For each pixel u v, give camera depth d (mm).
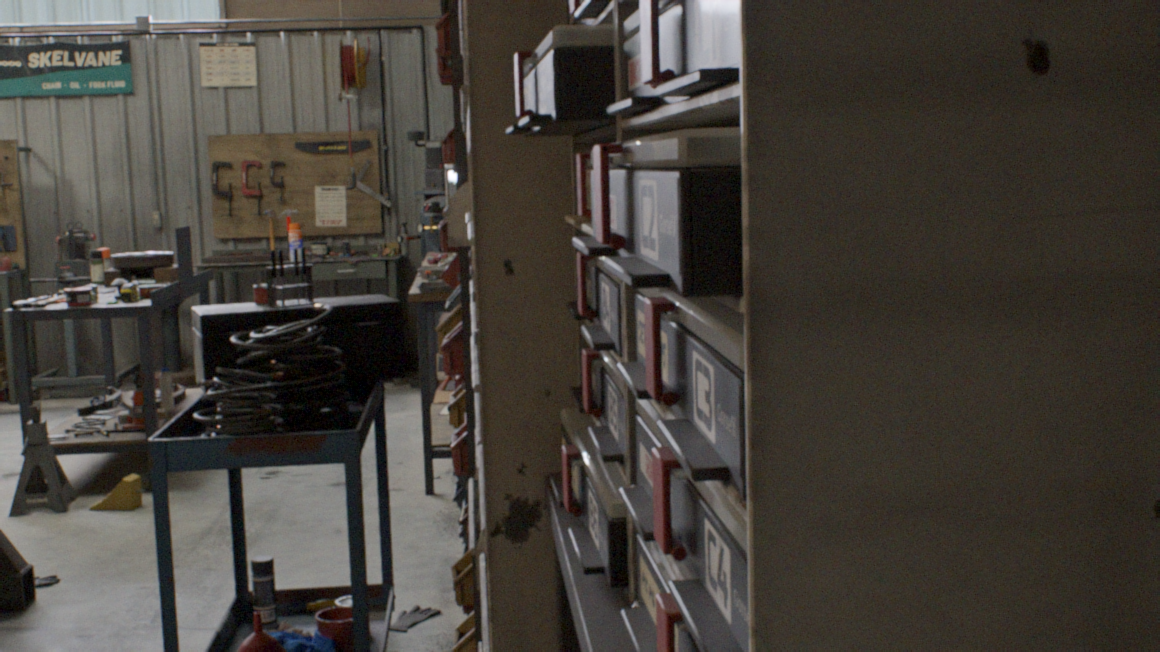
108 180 9144
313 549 5011
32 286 9158
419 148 9284
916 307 343
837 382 344
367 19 9116
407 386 8771
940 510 350
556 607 914
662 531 475
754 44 331
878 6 333
